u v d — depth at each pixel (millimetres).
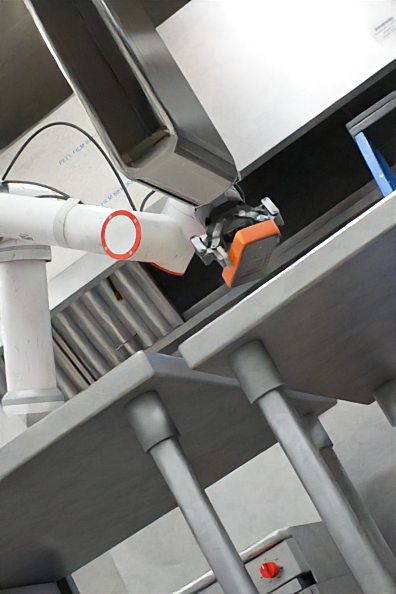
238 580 1610
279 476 4216
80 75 200
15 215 2130
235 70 4059
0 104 4741
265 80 4009
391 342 2010
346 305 1726
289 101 3965
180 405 1836
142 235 1976
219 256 1867
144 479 2120
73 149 4282
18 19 4326
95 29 200
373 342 1957
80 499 2033
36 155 4344
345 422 5028
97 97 198
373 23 3876
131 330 5264
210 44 4110
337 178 5150
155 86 199
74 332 5273
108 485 2040
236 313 1625
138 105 195
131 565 4446
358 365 2032
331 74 3915
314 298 1633
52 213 2088
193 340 1646
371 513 4935
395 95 3416
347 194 5123
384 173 3445
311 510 4151
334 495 1582
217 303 5127
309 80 3944
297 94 3956
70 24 202
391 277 1717
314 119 3936
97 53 199
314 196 5183
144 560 4423
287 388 1942
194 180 206
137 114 194
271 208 1910
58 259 4253
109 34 199
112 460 1919
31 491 1855
